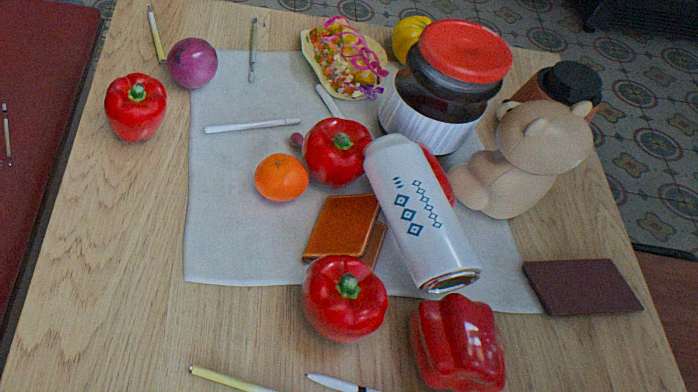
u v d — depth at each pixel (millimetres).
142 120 866
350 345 736
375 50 1030
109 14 2243
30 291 772
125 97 881
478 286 785
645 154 1877
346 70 993
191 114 961
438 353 673
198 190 871
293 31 1092
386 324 753
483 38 829
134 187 874
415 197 730
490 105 988
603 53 2161
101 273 789
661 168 1844
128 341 734
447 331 678
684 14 2028
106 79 1008
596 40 2204
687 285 1101
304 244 820
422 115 848
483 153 823
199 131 940
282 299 771
